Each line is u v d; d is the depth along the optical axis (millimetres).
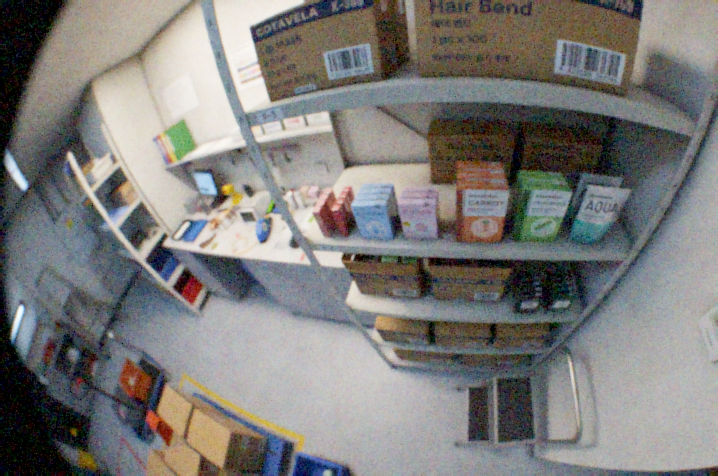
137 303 1928
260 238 1366
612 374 628
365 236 668
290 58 356
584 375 814
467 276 845
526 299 835
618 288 687
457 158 762
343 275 1342
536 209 556
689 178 381
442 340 1187
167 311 1914
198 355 1607
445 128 744
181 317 1883
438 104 789
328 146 1534
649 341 488
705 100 255
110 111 691
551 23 284
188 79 1072
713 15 161
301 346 1789
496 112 787
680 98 361
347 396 1518
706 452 166
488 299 953
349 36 335
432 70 375
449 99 370
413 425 1377
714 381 234
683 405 295
